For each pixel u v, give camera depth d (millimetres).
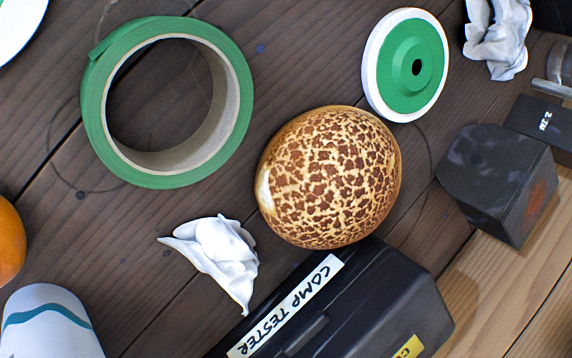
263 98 293
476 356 424
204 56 258
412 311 312
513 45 395
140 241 280
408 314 311
